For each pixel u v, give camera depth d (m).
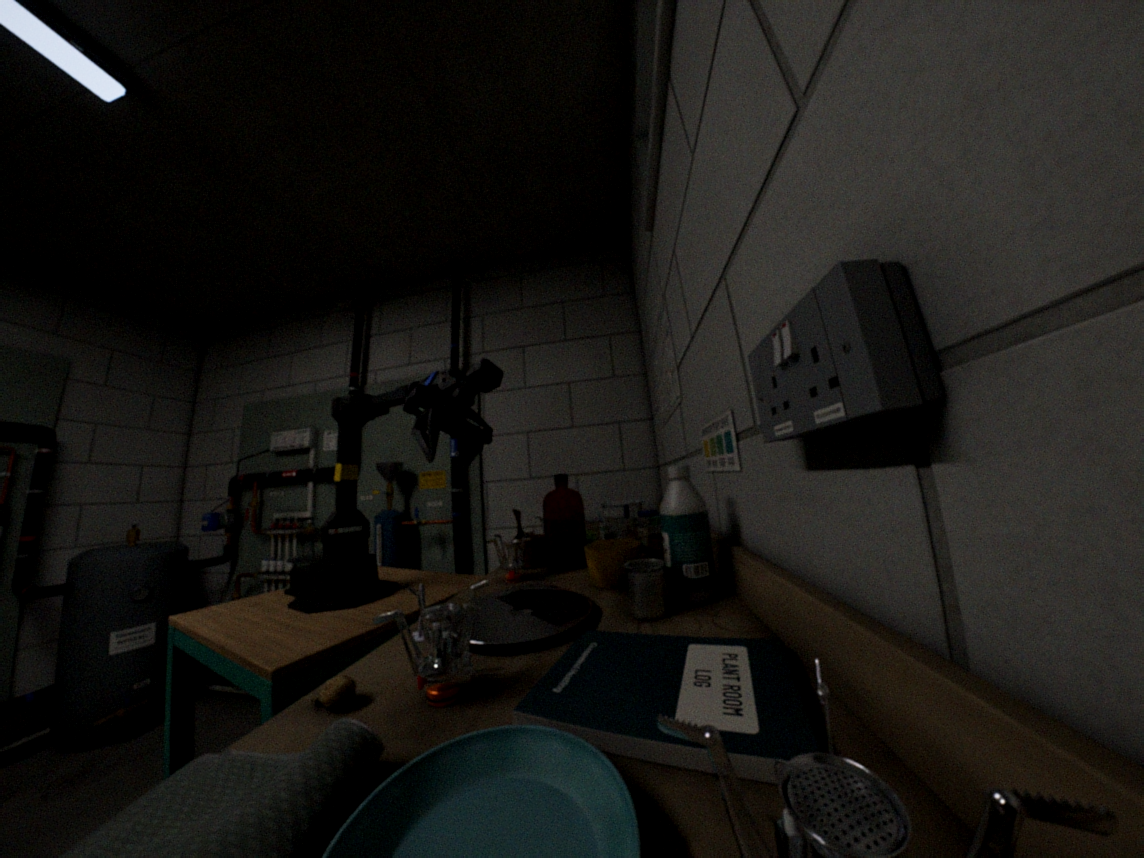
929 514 0.161
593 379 1.602
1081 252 0.088
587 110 1.022
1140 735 0.078
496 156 1.160
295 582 0.676
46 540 1.222
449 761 0.176
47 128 0.773
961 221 0.126
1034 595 0.109
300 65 0.782
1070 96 0.083
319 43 0.744
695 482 0.763
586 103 0.998
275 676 0.354
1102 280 0.084
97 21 0.602
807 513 0.287
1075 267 0.090
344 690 0.247
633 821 0.127
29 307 1.226
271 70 0.779
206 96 0.802
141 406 1.637
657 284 0.975
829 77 0.184
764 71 0.250
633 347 1.606
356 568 0.633
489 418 1.626
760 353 0.274
